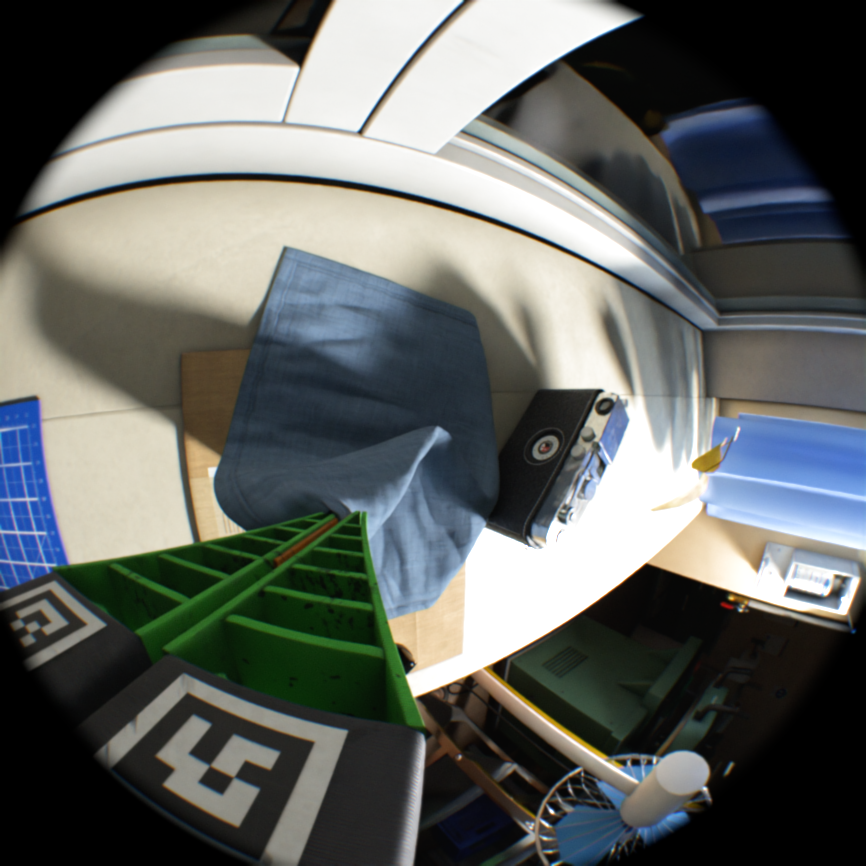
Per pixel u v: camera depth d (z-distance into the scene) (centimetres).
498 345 29.2
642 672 111.2
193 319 17.3
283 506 10.5
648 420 45.9
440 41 7.6
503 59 8.6
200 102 8.4
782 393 45.8
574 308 34.4
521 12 5.1
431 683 29.6
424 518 25.0
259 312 19.5
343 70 9.3
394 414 24.2
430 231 24.9
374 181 21.1
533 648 147.5
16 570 8.9
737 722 133.0
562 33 5.9
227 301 18.3
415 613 27.0
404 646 26.4
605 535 42.3
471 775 53.1
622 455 42.1
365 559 6.5
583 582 41.0
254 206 17.9
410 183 21.7
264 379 19.6
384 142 16.5
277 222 19.0
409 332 24.5
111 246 12.9
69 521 13.0
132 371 15.4
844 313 23.9
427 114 13.7
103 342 14.0
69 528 12.9
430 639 28.2
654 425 47.3
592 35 5.5
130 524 15.8
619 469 42.1
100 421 14.4
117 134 7.1
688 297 42.9
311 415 21.4
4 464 9.0
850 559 29.6
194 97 7.8
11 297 8.0
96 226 11.6
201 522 18.2
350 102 12.1
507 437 30.6
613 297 38.7
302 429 21.2
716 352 61.1
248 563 5.8
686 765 17.0
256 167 16.5
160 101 6.7
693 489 28.9
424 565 26.2
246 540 7.0
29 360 10.3
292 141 14.6
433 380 25.4
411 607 26.6
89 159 7.2
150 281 15.2
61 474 12.7
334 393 22.0
